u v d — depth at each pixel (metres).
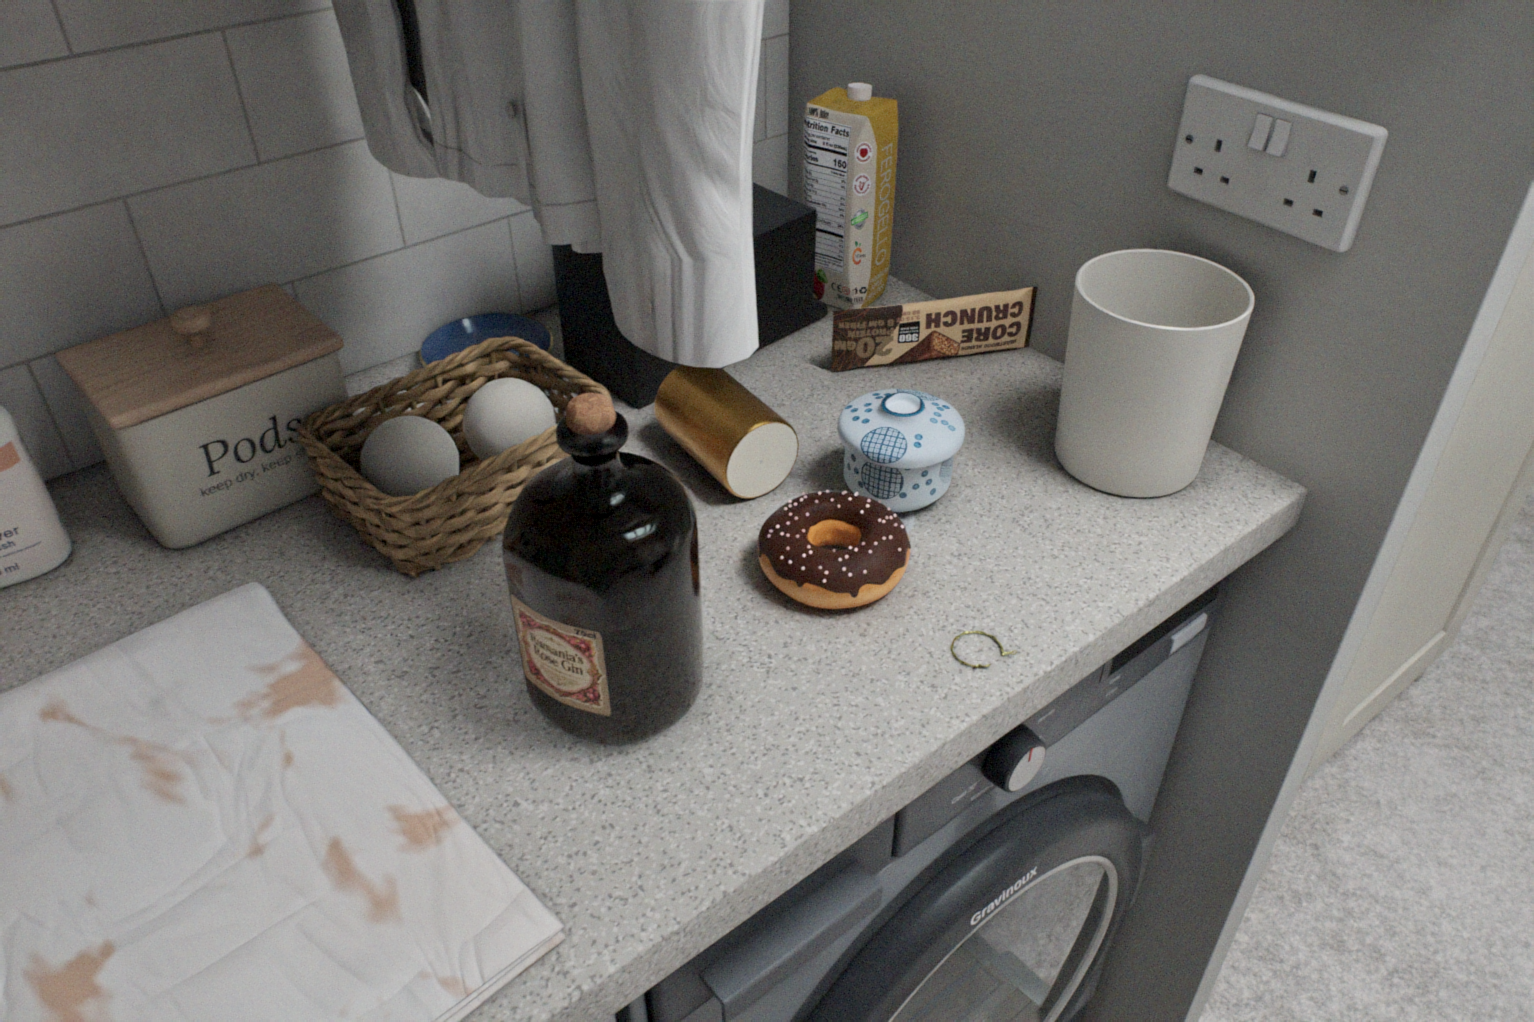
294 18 0.869
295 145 0.913
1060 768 0.952
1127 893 1.111
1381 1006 1.518
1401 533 0.888
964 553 0.844
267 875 0.626
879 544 0.787
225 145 0.881
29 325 0.855
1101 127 0.921
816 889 0.761
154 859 0.634
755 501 0.893
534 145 0.646
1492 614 2.098
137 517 0.880
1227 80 0.825
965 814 0.872
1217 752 1.089
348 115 0.928
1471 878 1.668
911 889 0.896
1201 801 1.132
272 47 0.869
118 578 0.825
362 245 0.988
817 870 0.750
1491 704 1.929
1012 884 0.896
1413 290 0.780
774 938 0.733
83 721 0.710
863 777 0.685
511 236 1.075
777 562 0.788
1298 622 0.959
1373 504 0.864
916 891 0.905
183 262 0.902
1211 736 1.087
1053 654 0.763
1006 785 0.829
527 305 1.123
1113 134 0.915
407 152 0.810
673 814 0.664
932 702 0.731
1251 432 0.923
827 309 1.114
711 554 0.844
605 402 0.610
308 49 0.885
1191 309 0.900
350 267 0.990
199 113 0.859
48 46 0.780
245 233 0.921
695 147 0.548
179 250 0.896
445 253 1.041
